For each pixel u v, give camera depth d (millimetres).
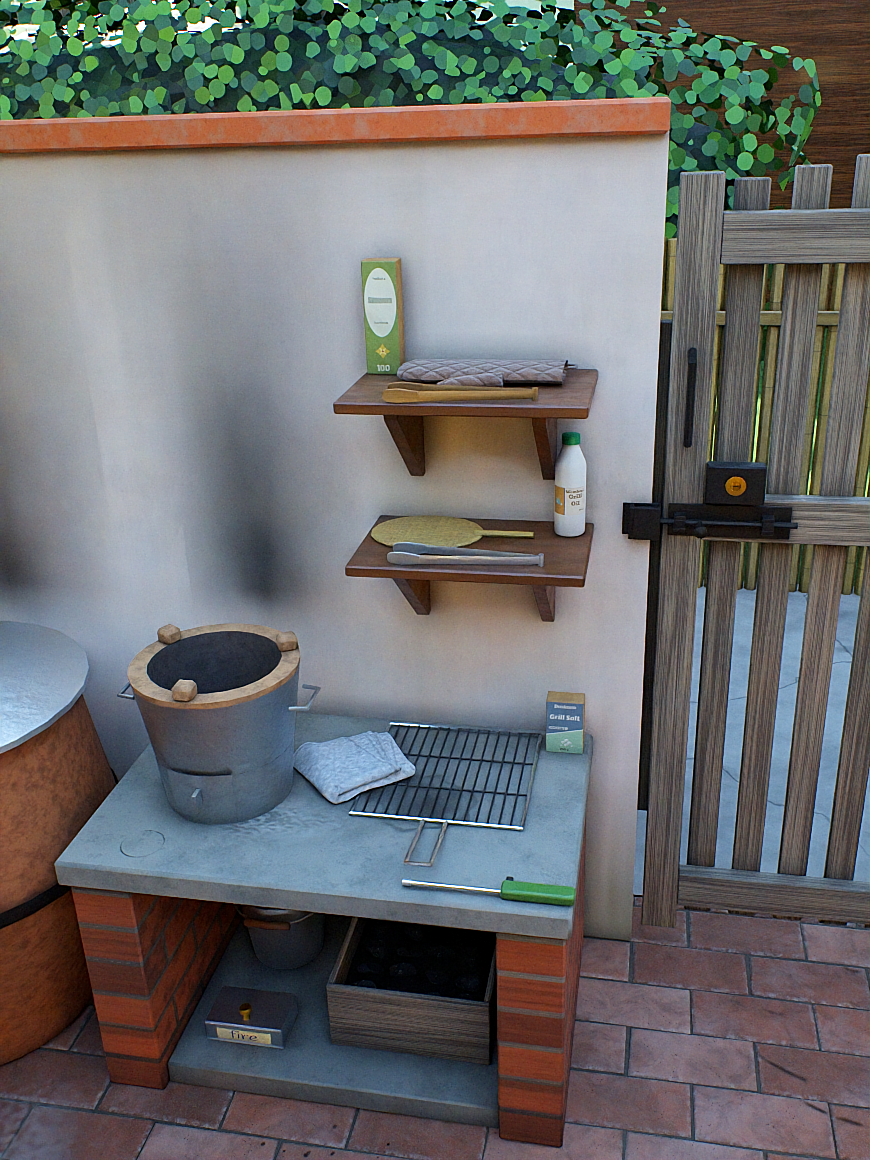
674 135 3821
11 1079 2067
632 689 2106
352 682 2222
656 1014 2158
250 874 1779
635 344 1847
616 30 3772
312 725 2198
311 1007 2136
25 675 1950
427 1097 1935
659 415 1934
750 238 1753
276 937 2182
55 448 2140
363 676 2211
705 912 2426
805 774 2155
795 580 3908
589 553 1874
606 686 2114
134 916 1869
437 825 1882
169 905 2007
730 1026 2123
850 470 1904
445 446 1984
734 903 2264
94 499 2169
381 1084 1963
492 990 1975
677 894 2284
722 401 1899
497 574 1790
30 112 4047
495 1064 1995
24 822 1878
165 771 1894
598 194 1764
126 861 1821
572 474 1873
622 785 2195
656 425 1942
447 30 3811
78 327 2030
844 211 1712
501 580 1793
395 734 2142
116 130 1848
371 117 1761
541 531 1953
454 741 2111
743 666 3438
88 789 2017
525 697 2158
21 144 1889
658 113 1678
